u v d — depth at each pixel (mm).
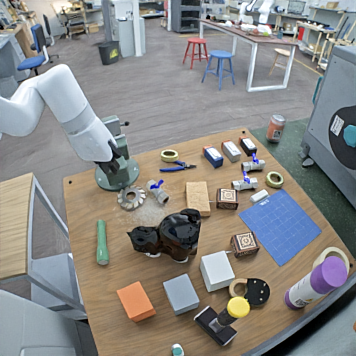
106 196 720
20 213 650
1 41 2689
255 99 2751
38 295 956
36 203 1644
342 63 577
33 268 1051
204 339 455
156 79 3052
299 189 756
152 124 2322
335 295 426
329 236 631
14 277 524
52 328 501
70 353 533
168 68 3336
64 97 378
